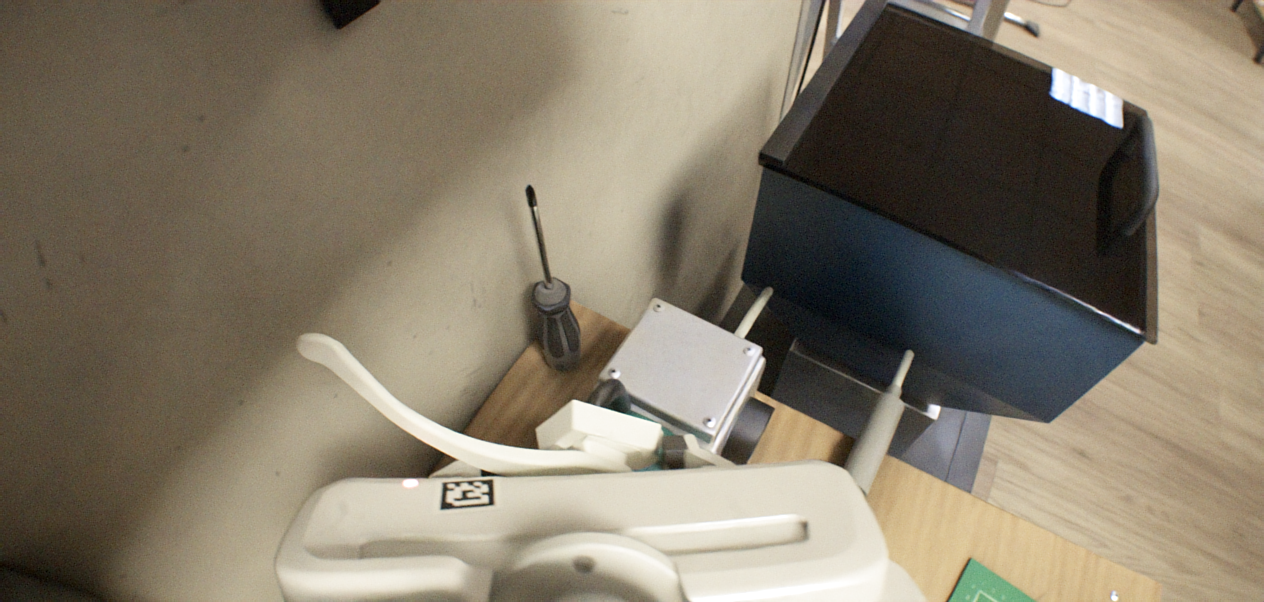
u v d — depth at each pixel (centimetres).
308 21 21.6
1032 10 266.8
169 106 17.9
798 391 76.8
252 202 23.1
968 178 69.0
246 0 18.7
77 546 19.8
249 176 22.4
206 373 24.1
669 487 21.3
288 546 16.1
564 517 19.5
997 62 57.3
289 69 21.9
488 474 25.3
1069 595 40.8
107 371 19.3
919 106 66.4
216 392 25.0
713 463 24.5
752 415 40.8
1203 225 183.7
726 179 90.5
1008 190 67.2
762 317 90.4
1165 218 184.5
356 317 32.3
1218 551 118.3
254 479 29.2
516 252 45.5
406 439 42.1
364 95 26.2
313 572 14.7
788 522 19.5
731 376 39.3
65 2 13.1
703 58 61.5
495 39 32.6
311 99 23.6
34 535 17.7
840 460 47.9
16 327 15.3
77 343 17.7
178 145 18.9
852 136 73.6
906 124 69.1
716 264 109.1
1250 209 190.9
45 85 13.6
